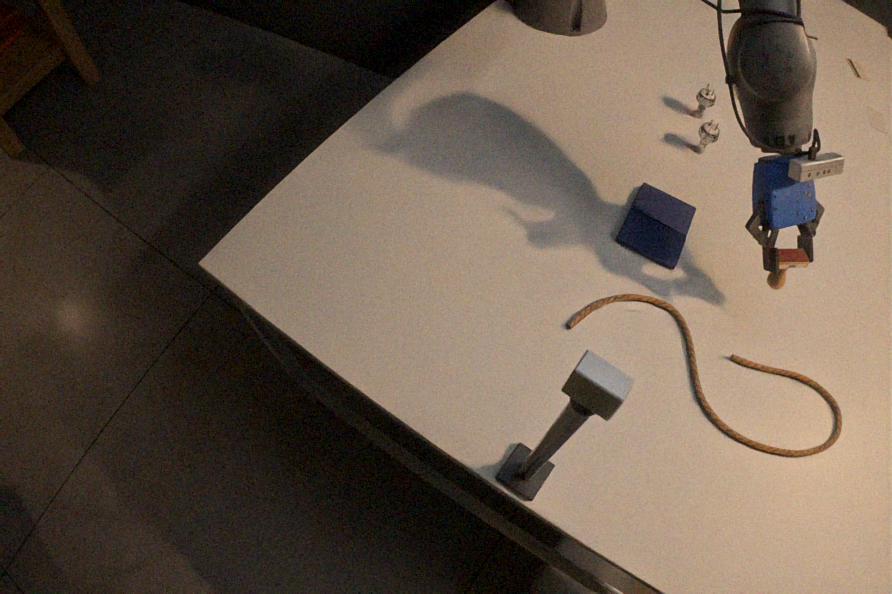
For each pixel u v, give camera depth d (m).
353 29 2.416
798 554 0.668
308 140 2.070
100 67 2.328
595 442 0.749
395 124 1.020
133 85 2.248
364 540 1.407
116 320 1.682
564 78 1.102
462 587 1.356
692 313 0.850
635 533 0.689
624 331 0.832
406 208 0.927
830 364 0.812
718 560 0.669
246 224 0.904
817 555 0.666
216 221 1.881
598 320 0.839
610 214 0.936
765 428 0.760
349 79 2.245
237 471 1.476
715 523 0.694
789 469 0.729
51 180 1.973
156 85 2.242
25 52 2.038
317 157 0.977
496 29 1.177
